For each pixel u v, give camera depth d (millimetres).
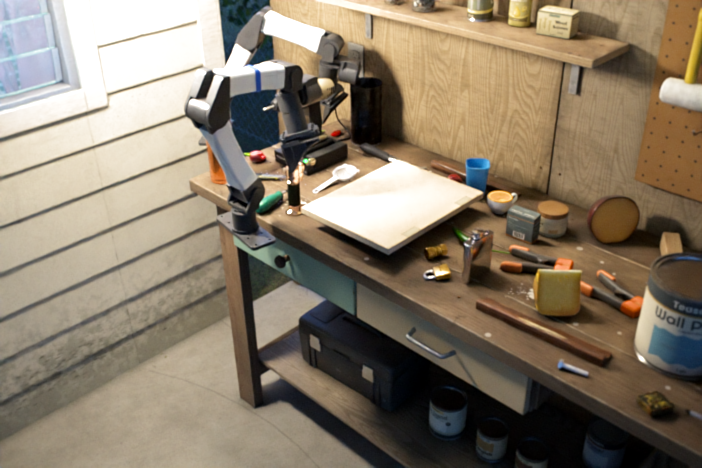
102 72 2333
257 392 2625
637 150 1893
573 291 1633
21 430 2580
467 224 2000
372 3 2143
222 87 1711
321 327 2432
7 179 2242
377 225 1881
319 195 2153
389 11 2070
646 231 1961
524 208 1917
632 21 1777
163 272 2786
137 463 2447
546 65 1985
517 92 2082
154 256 2735
